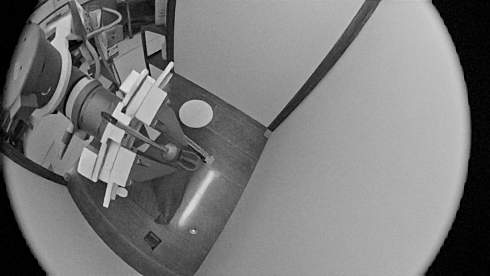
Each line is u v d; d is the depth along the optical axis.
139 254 0.254
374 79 0.117
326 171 0.155
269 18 0.308
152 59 0.989
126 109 0.117
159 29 0.647
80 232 0.143
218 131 0.583
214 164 0.507
